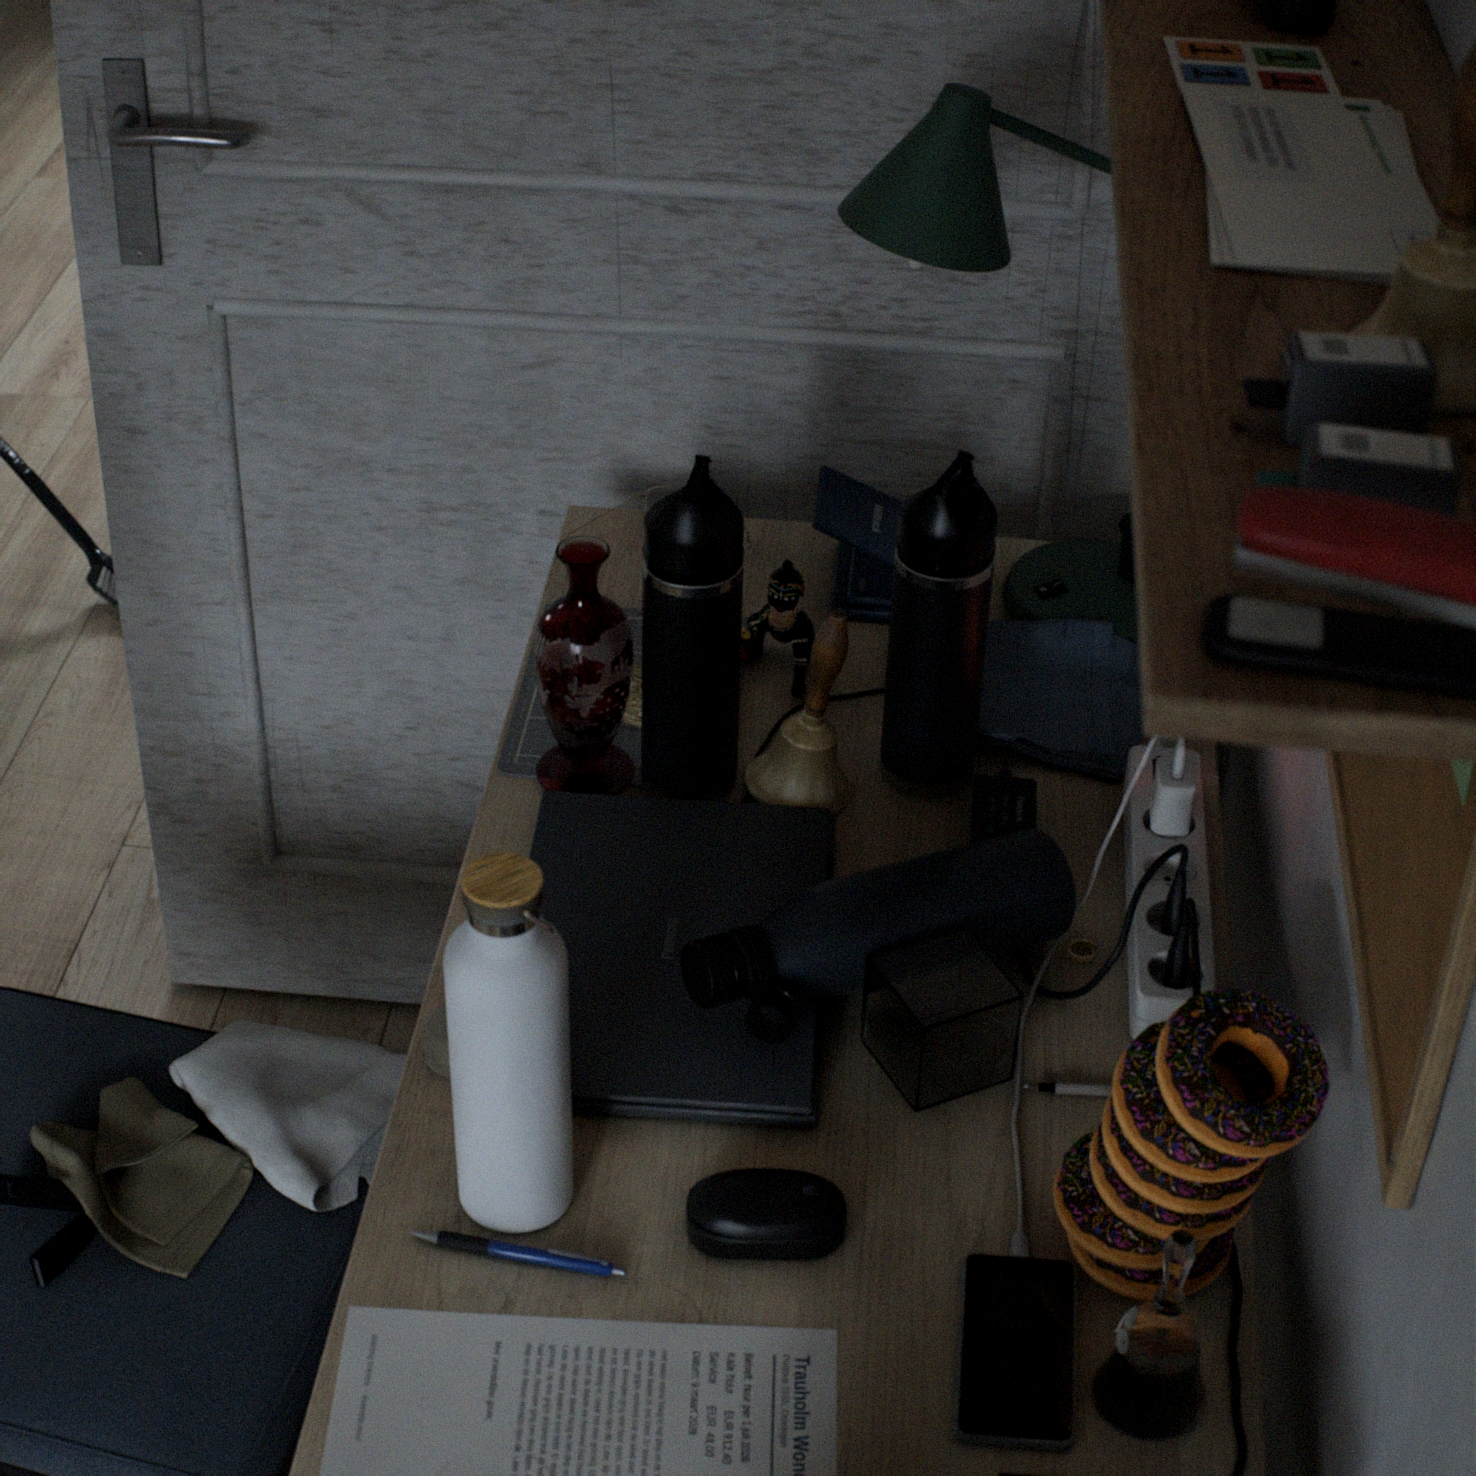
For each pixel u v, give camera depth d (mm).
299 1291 1866
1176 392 1058
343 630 2526
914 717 1902
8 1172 1943
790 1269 1560
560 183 2210
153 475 2434
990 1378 1482
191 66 2167
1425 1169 1262
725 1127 1658
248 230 2270
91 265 2302
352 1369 1482
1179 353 1086
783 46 2128
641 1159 1632
